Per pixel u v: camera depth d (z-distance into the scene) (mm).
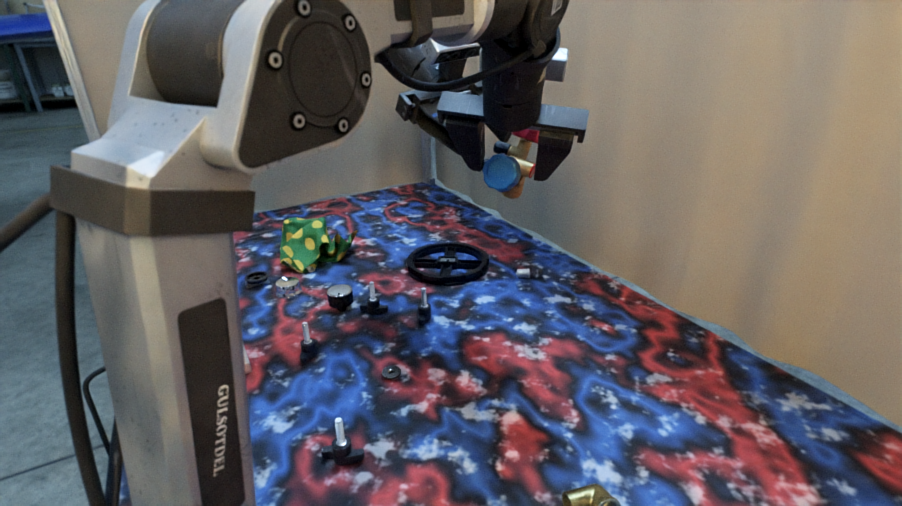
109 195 181
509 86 449
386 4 251
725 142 681
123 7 995
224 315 215
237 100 182
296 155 204
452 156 1335
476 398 633
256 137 187
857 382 617
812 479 518
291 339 757
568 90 912
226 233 207
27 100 6929
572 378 664
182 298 198
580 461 543
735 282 729
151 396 206
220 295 211
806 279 634
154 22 219
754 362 687
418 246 1048
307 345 701
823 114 574
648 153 799
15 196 3727
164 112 202
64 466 1477
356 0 235
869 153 555
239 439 237
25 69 6801
